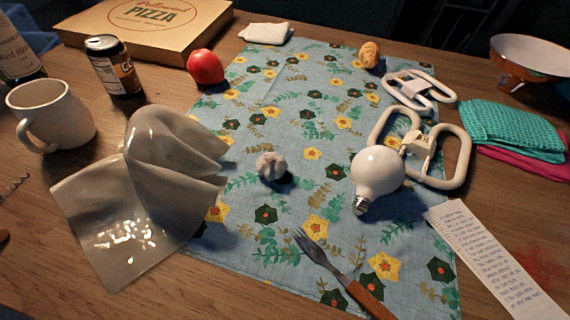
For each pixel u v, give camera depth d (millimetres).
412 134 481
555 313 317
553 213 415
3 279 304
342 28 2171
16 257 320
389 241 365
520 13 2088
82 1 2689
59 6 2813
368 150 380
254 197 397
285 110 535
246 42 715
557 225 401
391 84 625
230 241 350
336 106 555
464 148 473
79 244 335
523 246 374
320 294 315
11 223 347
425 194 421
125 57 471
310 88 592
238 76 604
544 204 425
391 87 581
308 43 733
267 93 569
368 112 549
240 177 419
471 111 559
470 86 644
